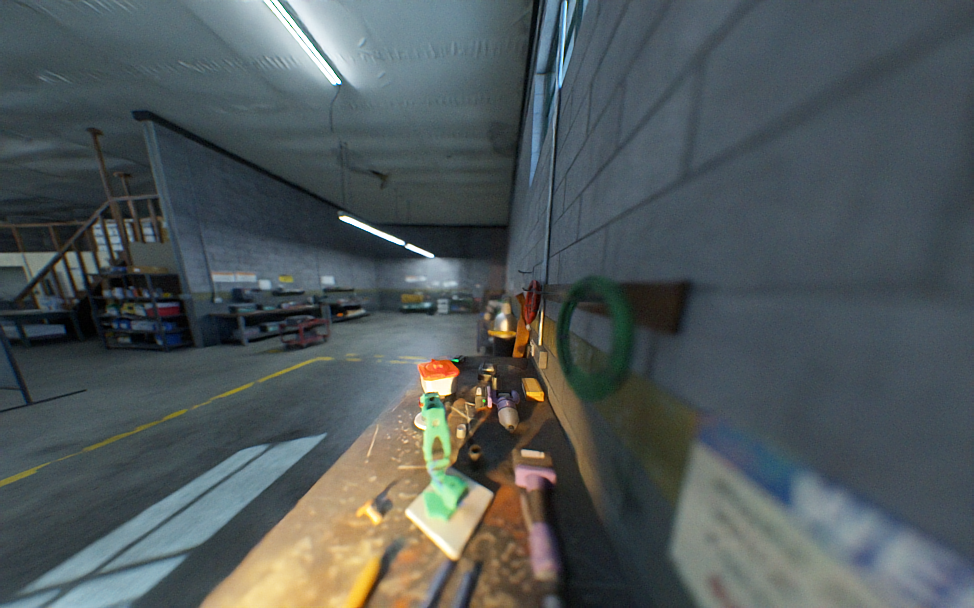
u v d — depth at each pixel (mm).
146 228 5077
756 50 209
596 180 557
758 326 199
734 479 211
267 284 4996
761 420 195
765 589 185
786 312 180
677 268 293
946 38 120
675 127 305
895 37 134
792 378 175
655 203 339
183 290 3774
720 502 223
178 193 3583
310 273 6126
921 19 126
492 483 563
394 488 547
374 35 2071
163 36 2181
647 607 328
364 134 3506
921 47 127
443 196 5843
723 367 229
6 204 6107
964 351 111
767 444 188
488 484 560
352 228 7796
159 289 3875
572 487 553
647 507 336
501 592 363
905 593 122
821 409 159
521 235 2582
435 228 8711
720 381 232
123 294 3778
